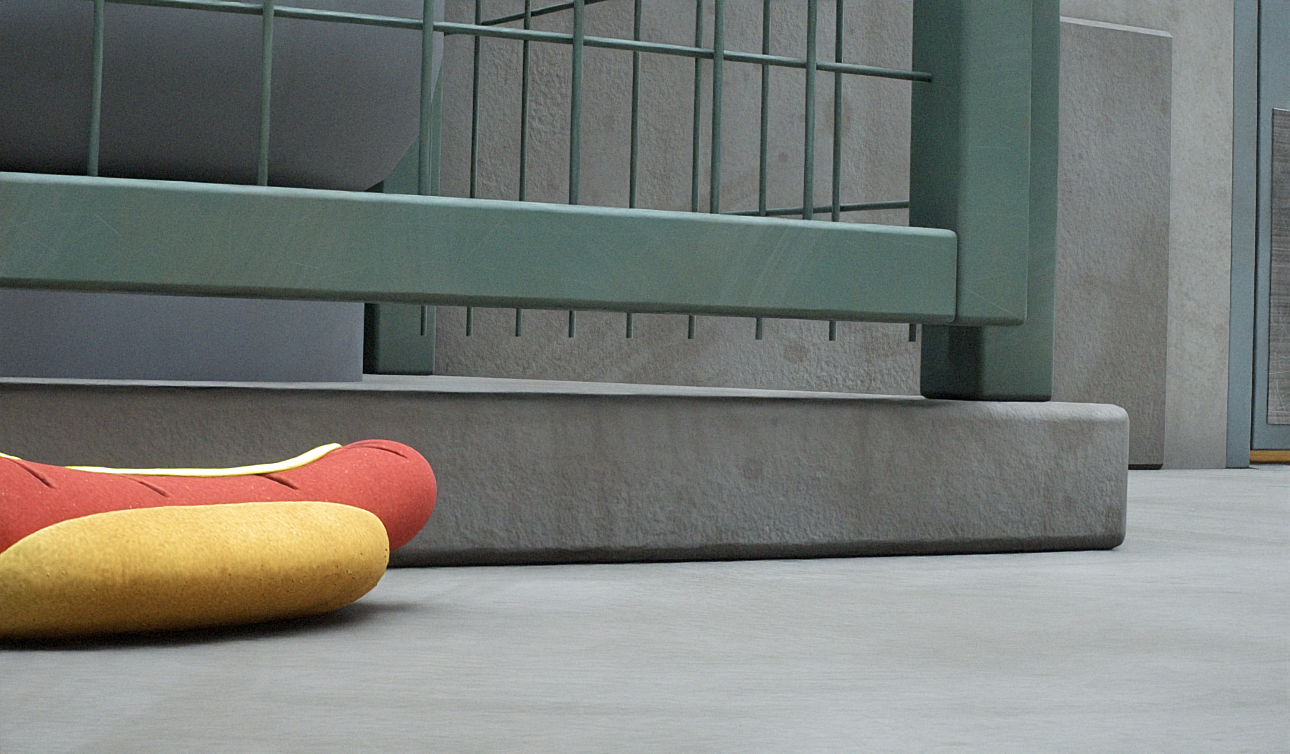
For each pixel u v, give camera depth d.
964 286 0.799
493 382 1.033
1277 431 1.644
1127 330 1.559
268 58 0.687
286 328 0.861
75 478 0.506
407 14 0.877
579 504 0.740
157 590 0.499
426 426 0.713
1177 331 1.592
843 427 0.789
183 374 0.821
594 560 0.746
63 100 0.779
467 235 0.705
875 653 0.531
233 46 0.803
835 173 0.945
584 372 1.354
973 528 0.817
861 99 1.448
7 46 0.763
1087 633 0.579
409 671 0.480
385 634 0.542
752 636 0.559
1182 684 0.485
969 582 0.713
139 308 0.810
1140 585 0.713
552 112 1.341
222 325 0.833
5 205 0.635
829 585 0.693
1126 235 1.557
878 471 0.797
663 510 0.755
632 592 0.658
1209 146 1.606
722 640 0.549
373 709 0.426
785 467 0.778
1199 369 1.603
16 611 0.485
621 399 0.750
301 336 0.869
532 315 1.337
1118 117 1.553
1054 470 0.835
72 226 0.645
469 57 1.314
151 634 0.525
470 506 0.721
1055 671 0.504
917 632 0.575
